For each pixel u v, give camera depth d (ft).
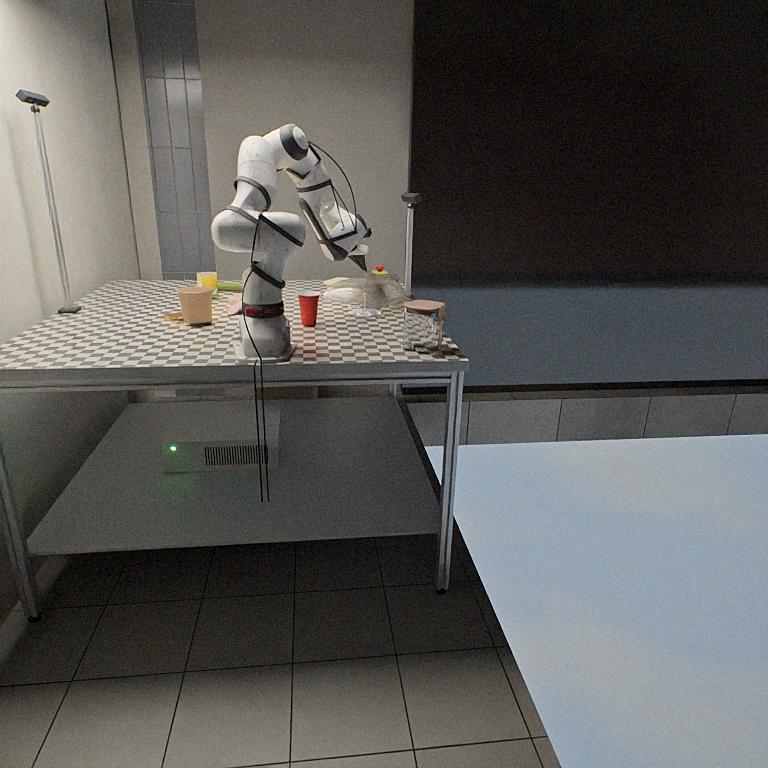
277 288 5.422
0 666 5.379
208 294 6.362
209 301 6.408
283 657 5.546
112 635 5.761
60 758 4.559
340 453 7.898
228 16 9.598
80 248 8.105
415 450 8.029
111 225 9.412
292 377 5.322
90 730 4.790
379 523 6.351
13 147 6.311
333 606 6.207
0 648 5.578
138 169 10.231
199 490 6.921
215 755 4.609
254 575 6.653
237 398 11.737
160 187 10.375
